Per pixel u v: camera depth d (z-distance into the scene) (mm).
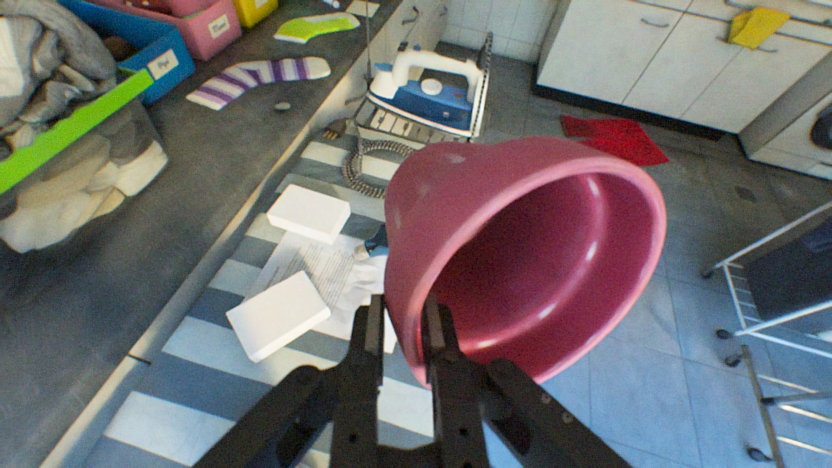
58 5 347
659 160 2110
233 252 523
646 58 1960
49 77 370
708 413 1274
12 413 334
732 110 2062
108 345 379
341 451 82
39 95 355
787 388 1363
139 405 395
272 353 443
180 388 409
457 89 741
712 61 1886
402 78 707
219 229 493
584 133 2182
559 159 113
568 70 2129
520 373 111
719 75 1931
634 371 1335
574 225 198
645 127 2313
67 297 403
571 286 208
